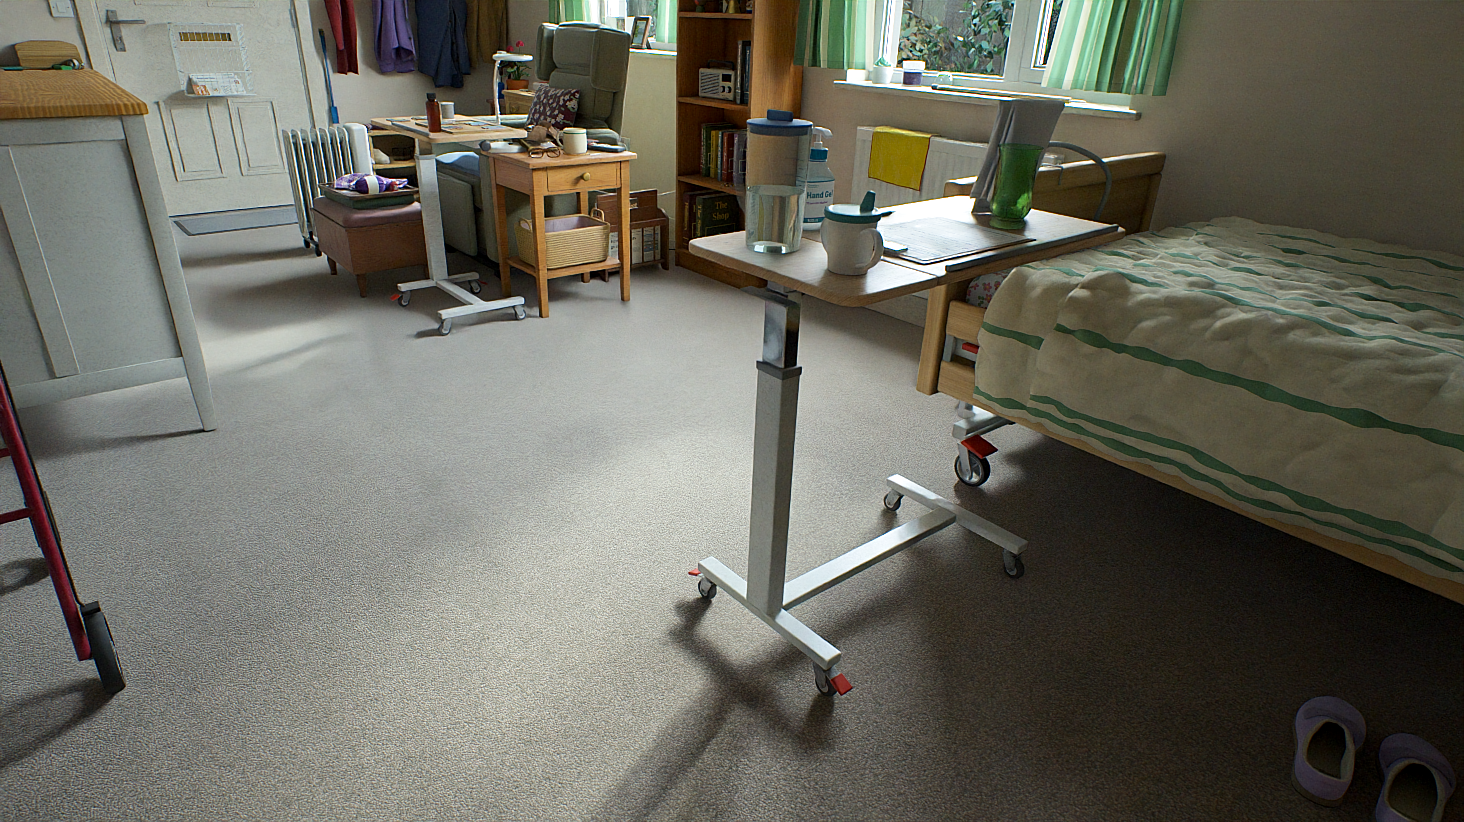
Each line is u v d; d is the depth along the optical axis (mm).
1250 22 2332
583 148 3333
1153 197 2580
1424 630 1787
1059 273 1884
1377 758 1452
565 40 4065
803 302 3726
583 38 3951
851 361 3100
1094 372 1738
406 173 5562
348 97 5188
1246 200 2447
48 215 2055
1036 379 1839
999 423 2254
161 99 4611
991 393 1981
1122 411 1718
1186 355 1603
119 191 2125
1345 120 2221
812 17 3369
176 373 2342
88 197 2091
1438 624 1806
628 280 3639
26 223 2031
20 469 1440
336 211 3531
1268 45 2312
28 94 2173
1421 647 1737
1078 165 2261
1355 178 2235
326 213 3612
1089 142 2758
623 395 2767
